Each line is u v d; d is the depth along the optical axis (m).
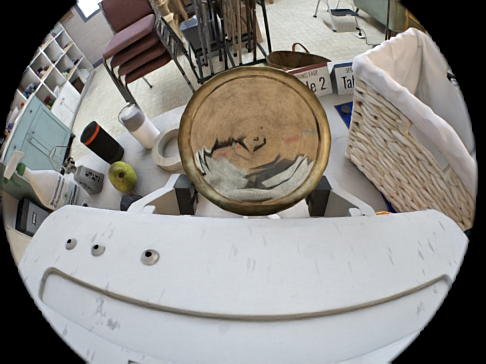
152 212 0.090
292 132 0.093
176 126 0.472
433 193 0.190
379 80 0.178
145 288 0.050
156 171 0.462
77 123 2.190
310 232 0.068
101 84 2.469
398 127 0.202
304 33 1.772
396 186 0.266
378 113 0.220
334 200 0.103
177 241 0.066
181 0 2.400
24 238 0.987
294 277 0.054
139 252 0.061
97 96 2.317
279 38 1.802
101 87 2.413
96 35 2.458
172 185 0.112
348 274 0.052
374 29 1.640
